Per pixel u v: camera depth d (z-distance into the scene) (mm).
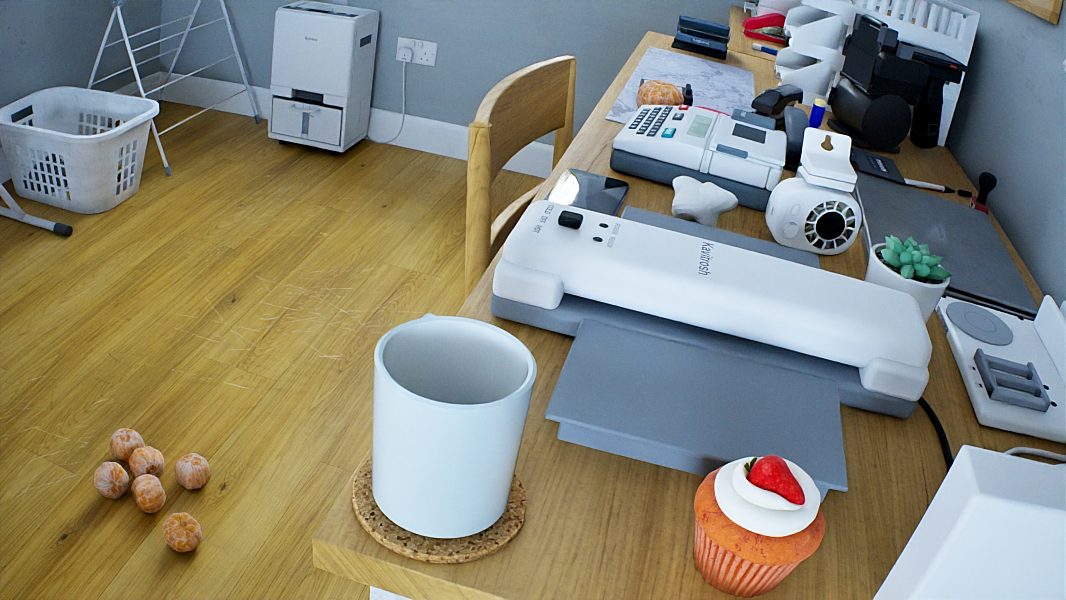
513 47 2737
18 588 1097
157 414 1552
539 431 545
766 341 616
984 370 657
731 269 637
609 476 516
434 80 2854
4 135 2103
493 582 427
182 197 2387
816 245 873
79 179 2124
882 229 910
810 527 423
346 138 2770
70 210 2207
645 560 457
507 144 1039
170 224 2231
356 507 451
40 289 1839
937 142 1326
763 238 880
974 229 982
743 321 610
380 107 2947
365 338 1909
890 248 729
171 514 1266
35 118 2324
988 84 1288
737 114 1032
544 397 578
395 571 428
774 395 579
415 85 2878
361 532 442
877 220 933
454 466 410
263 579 1262
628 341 612
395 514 437
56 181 2269
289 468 1500
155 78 3041
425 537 440
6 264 1905
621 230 666
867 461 565
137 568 1213
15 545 1170
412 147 2977
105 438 1458
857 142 1266
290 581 1271
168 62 3046
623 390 558
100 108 2369
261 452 1522
